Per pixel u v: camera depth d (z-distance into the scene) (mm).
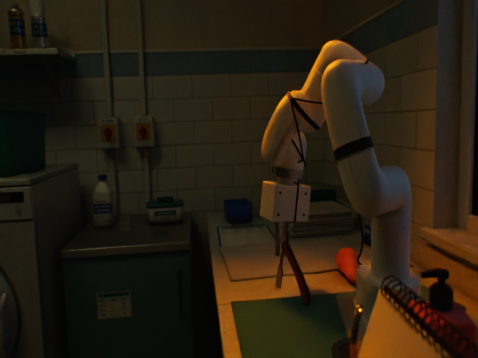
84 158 1995
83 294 1540
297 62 2068
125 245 1538
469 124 1096
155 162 2036
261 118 2076
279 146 955
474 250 965
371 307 837
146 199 2024
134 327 1576
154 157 2033
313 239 1520
